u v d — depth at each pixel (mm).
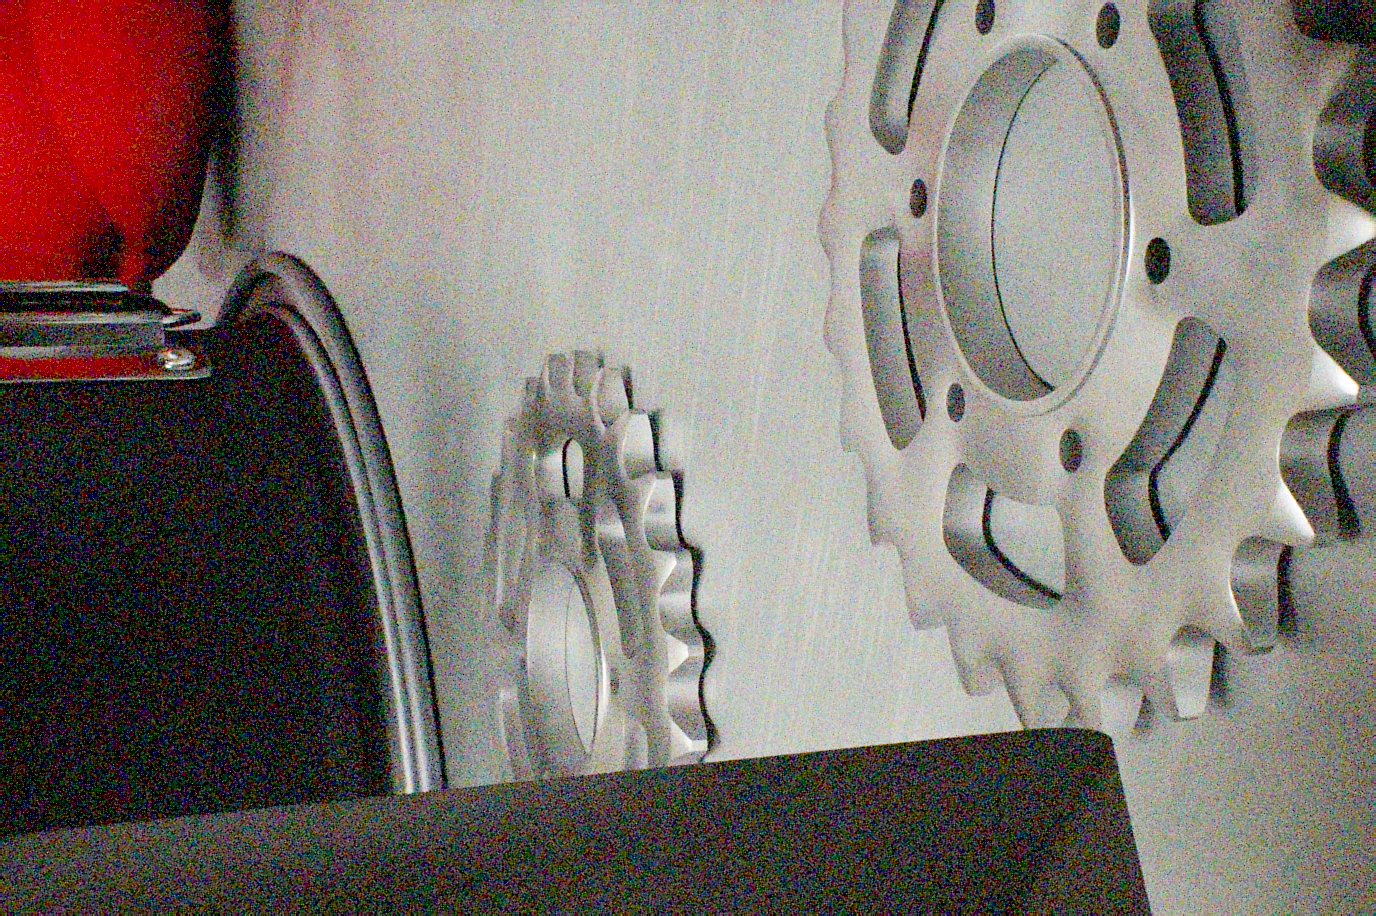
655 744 231
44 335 378
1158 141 142
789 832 75
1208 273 138
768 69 208
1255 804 142
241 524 346
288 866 88
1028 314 166
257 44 429
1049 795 72
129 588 333
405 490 338
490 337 294
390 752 333
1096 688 151
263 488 352
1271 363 132
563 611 268
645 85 238
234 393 370
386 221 342
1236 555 136
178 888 89
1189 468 148
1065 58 151
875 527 181
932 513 172
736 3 214
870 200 180
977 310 169
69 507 340
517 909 73
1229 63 142
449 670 319
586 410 247
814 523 202
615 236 248
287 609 339
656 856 76
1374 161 129
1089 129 157
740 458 218
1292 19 129
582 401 248
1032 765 76
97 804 318
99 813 318
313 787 329
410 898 78
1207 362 143
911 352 184
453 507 313
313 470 356
